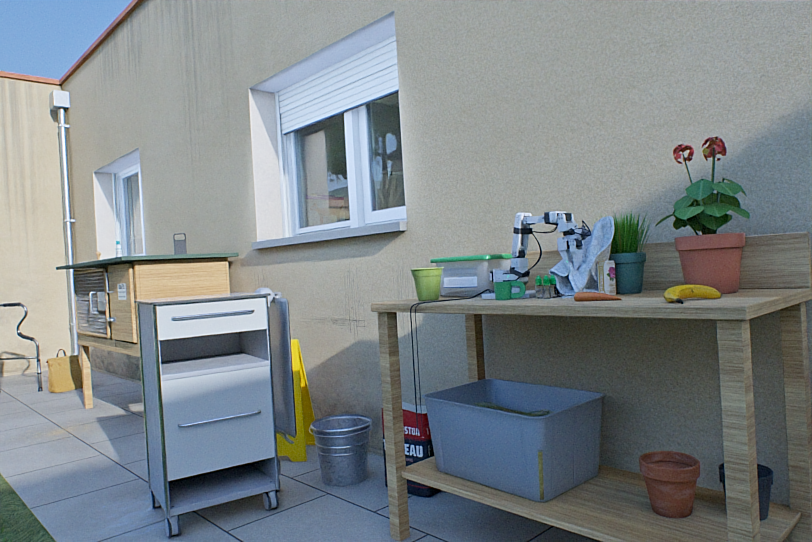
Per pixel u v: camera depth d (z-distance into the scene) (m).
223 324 2.273
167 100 4.733
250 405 2.319
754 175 1.695
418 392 2.759
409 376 2.799
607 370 2.058
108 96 5.785
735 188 1.493
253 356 2.524
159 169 4.916
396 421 2.051
